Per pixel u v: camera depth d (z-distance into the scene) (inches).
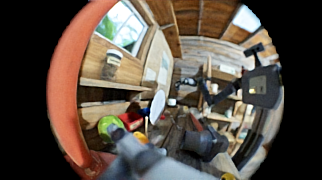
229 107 33.50
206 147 4.71
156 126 13.04
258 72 4.42
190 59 44.65
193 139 5.98
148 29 15.60
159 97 11.61
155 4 7.59
